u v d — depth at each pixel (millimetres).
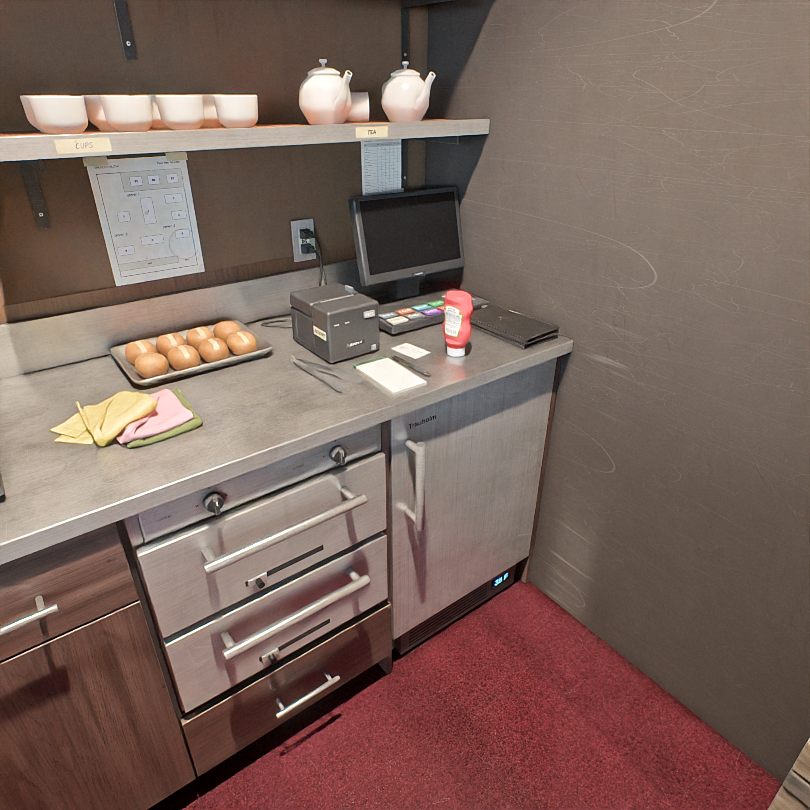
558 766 1431
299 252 1631
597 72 1248
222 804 1353
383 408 1189
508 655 1710
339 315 1324
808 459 1132
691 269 1208
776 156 1027
